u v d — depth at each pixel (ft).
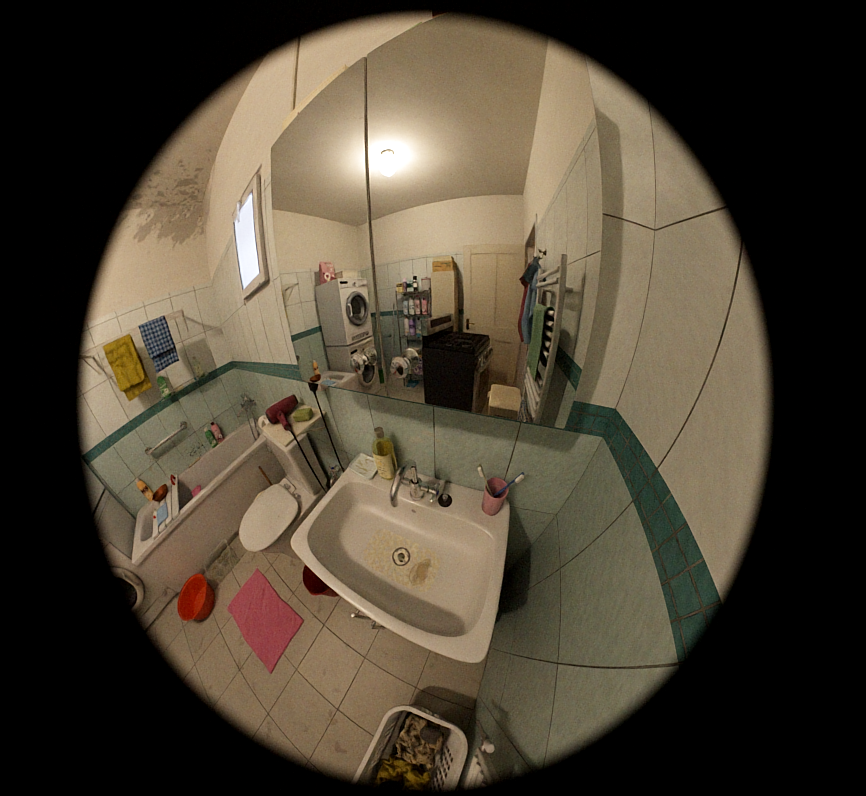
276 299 1.978
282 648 1.494
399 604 1.302
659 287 0.490
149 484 1.664
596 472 1.137
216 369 3.866
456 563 1.655
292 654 1.481
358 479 2.173
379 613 0.986
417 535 1.968
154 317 1.669
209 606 1.403
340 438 2.720
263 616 1.871
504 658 1.260
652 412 0.611
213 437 3.819
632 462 0.730
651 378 0.632
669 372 0.487
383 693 1.259
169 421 2.438
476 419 1.591
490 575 1.209
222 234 1.910
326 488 3.835
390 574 1.585
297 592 2.559
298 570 2.986
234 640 1.195
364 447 2.525
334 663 1.566
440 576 1.556
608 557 0.681
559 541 1.422
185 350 2.764
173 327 2.275
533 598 1.434
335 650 1.773
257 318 2.418
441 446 1.904
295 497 3.343
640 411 0.721
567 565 1.111
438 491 1.811
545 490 1.618
